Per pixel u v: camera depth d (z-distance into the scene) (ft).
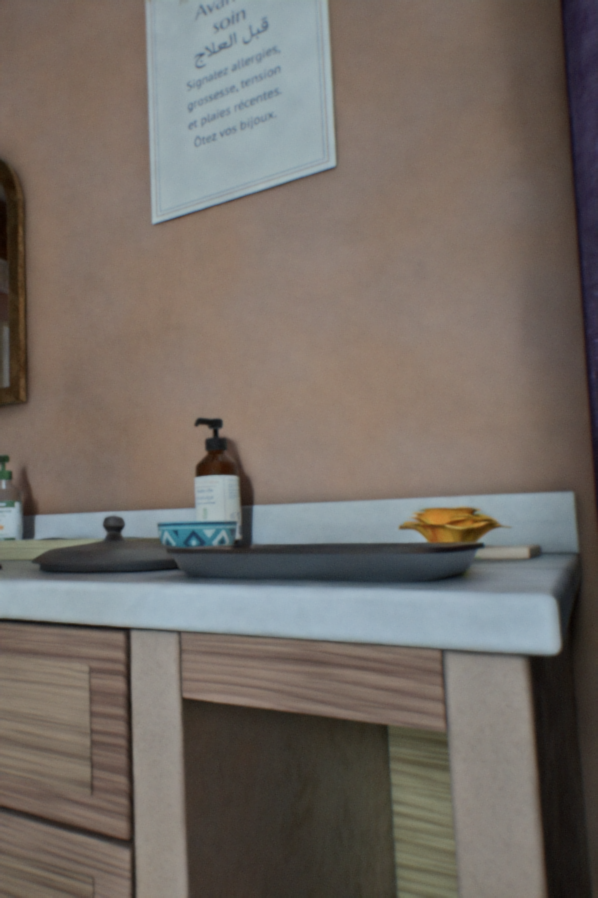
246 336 3.393
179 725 1.495
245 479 3.350
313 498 3.155
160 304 3.689
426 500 2.831
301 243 3.261
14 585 1.744
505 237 2.777
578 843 1.990
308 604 1.315
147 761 1.530
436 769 2.756
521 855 1.125
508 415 2.733
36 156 4.274
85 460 3.911
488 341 2.789
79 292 4.011
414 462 2.920
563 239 2.664
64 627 1.691
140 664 1.556
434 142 2.950
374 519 2.943
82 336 3.978
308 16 3.294
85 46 4.103
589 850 2.502
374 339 3.044
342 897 2.256
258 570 1.586
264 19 3.425
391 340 3.003
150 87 3.793
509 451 2.723
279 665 1.380
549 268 2.685
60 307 4.087
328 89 3.216
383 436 2.998
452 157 2.907
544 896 1.108
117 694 1.586
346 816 2.347
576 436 2.601
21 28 4.419
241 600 1.392
